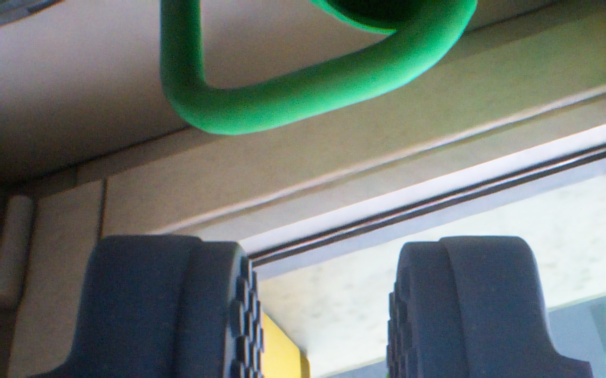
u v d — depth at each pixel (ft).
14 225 1.902
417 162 1.771
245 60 1.951
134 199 1.898
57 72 1.897
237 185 1.838
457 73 1.837
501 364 0.213
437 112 1.795
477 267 0.233
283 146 1.861
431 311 0.223
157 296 0.211
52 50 1.853
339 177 1.792
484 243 0.245
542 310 0.232
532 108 1.736
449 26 1.189
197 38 1.377
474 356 0.214
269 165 1.843
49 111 1.975
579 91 1.725
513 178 1.807
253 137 1.899
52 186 2.107
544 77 1.767
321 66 1.201
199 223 1.831
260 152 1.870
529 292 0.232
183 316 0.211
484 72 1.818
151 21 1.836
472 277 0.230
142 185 1.914
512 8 1.956
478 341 0.217
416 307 0.225
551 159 1.795
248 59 1.950
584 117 1.736
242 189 1.828
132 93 1.972
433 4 1.187
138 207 1.882
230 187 1.840
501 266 0.235
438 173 1.784
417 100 1.827
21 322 1.800
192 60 1.334
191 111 1.265
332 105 1.219
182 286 0.218
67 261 1.855
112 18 1.816
